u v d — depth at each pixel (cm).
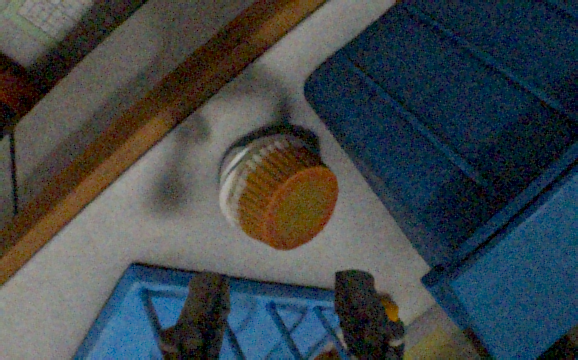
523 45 21.9
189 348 12.5
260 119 28.8
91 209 27.2
